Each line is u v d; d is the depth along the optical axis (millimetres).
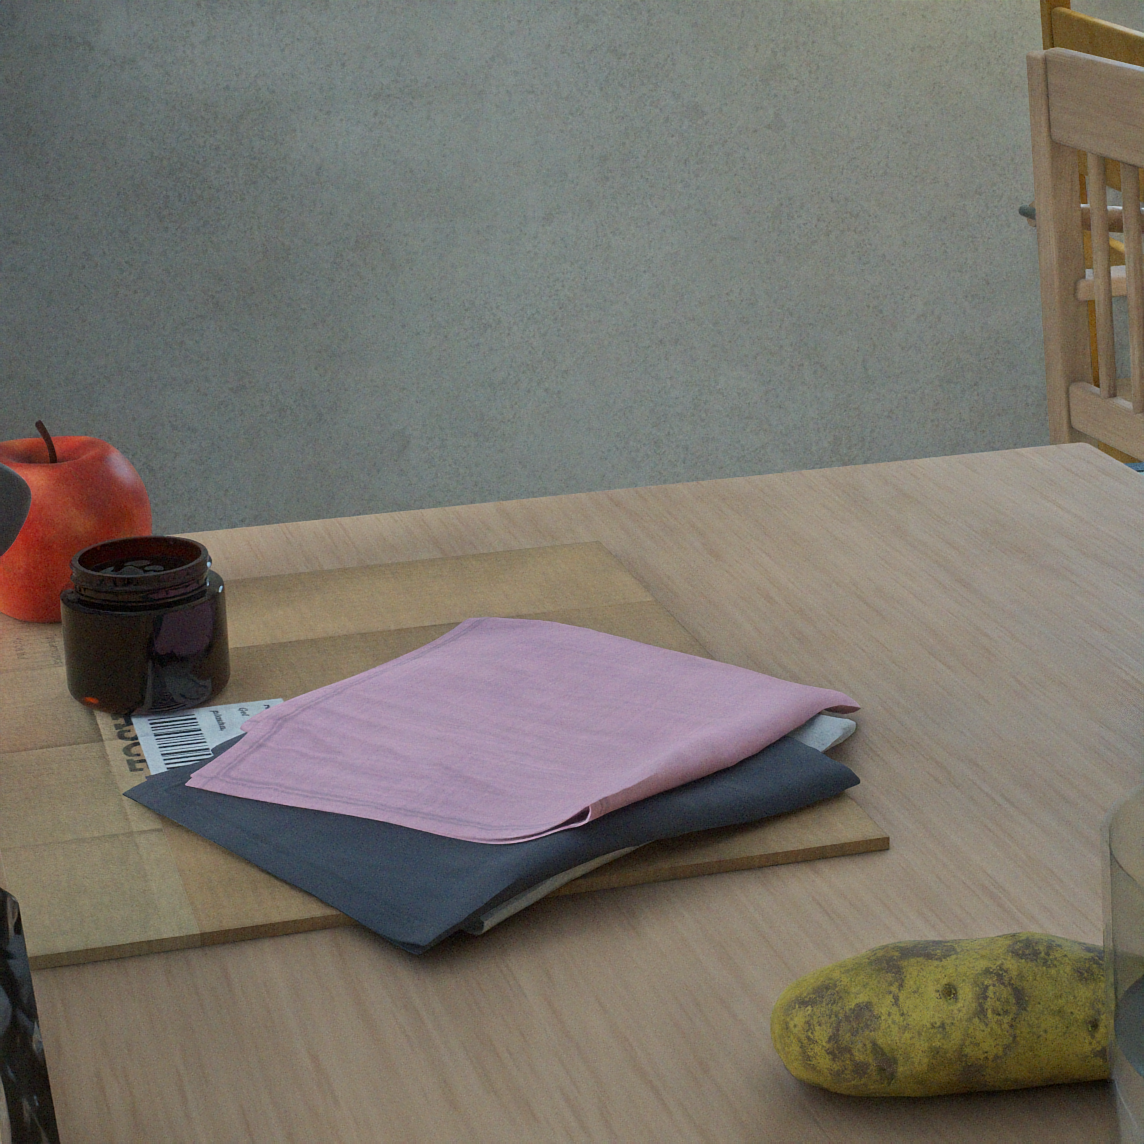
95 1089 665
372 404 2993
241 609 990
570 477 3085
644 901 760
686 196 3022
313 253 2923
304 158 2889
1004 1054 636
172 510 2966
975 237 3136
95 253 2857
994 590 1007
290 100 2866
